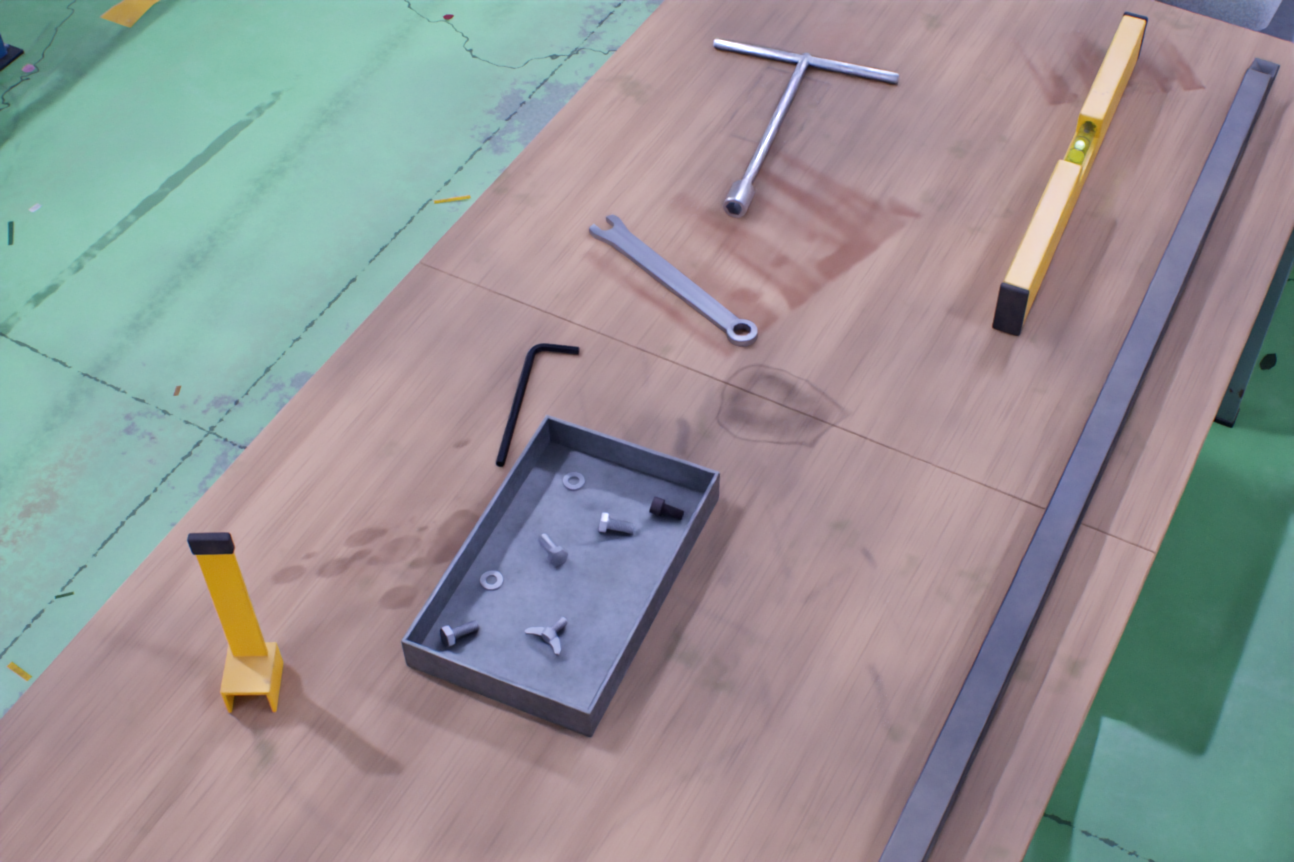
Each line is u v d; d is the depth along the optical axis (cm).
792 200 142.4
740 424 125.5
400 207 260.0
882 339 131.3
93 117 276.7
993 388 127.7
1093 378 128.3
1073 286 135.1
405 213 259.1
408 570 116.8
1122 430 124.8
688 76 154.2
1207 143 147.3
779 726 108.2
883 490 121.2
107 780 105.8
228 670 108.4
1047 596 114.1
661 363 129.8
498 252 138.5
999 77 153.8
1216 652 203.5
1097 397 123.9
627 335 131.9
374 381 128.9
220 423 230.4
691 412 126.4
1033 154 146.3
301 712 109.2
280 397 233.5
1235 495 220.0
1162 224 140.1
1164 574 211.5
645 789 105.2
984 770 105.8
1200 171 144.7
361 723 108.6
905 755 106.6
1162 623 206.5
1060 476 121.8
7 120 276.8
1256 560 212.8
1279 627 205.8
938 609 114.1
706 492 117.4
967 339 131.2
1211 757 193.7
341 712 109.2
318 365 237.6
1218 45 157.1
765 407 126.7
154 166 267.8
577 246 138.8
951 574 116.1
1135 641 204.8
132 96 280.4
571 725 107.6
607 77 154.2
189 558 117.7
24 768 106.4
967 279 135.8
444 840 102.9
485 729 108.2
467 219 141.3
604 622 113.3
